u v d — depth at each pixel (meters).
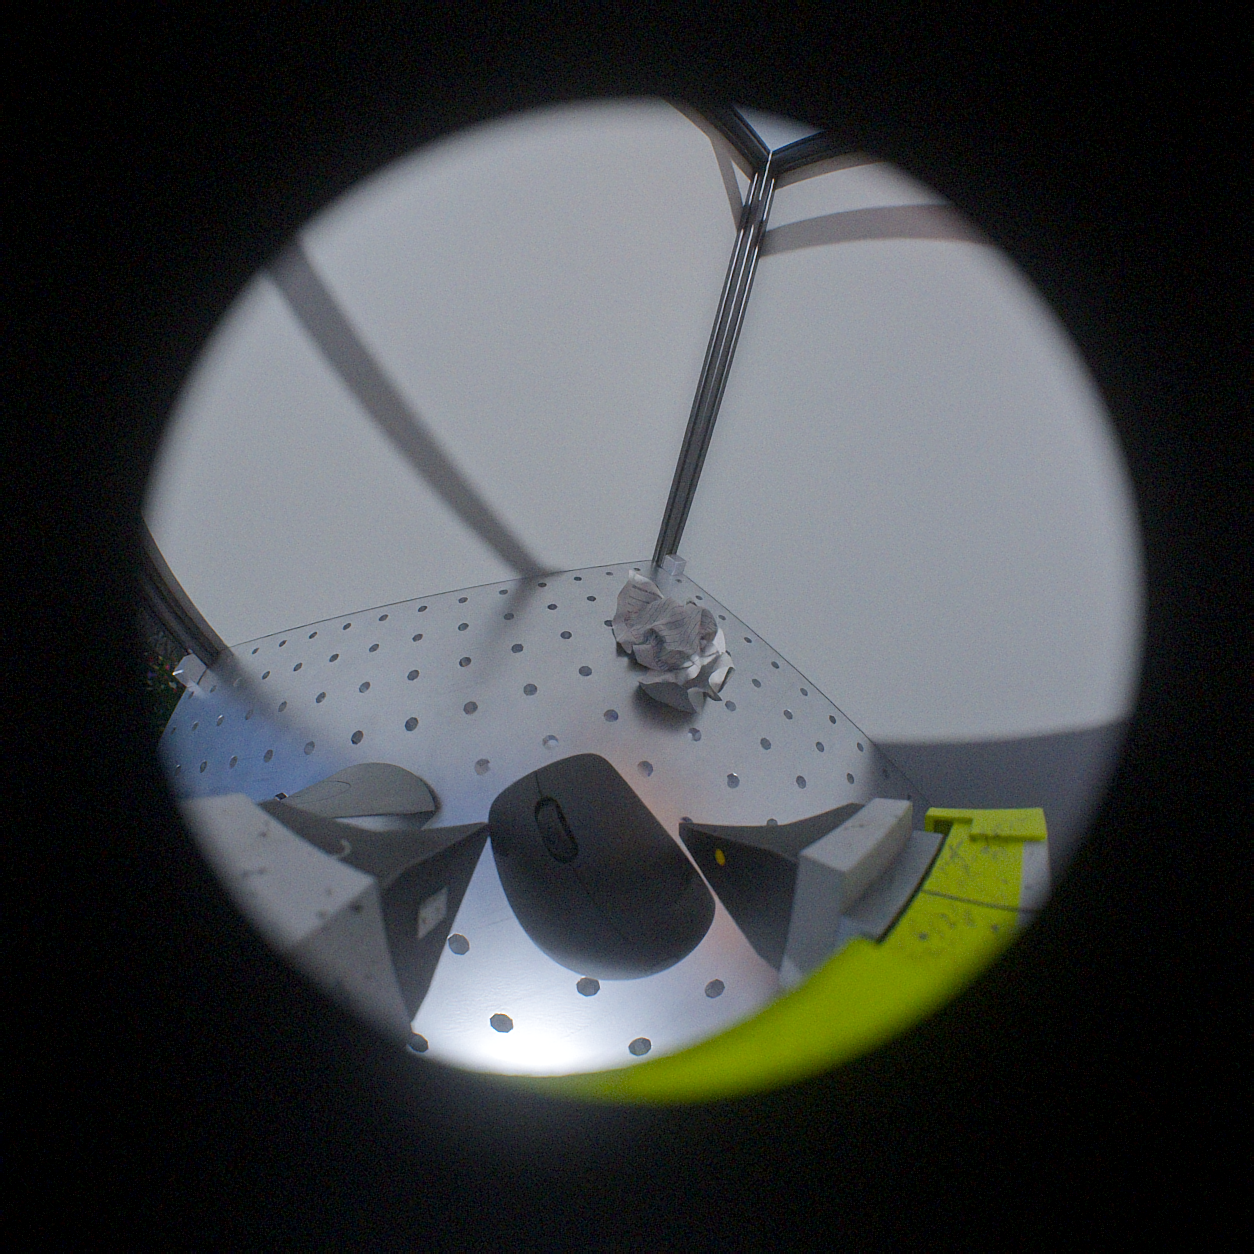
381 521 0.148
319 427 0.062
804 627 0.243
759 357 0.184
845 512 0.178
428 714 0.128
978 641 0.084
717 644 0.242
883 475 0.136
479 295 0.076
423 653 0.166
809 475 0.198
